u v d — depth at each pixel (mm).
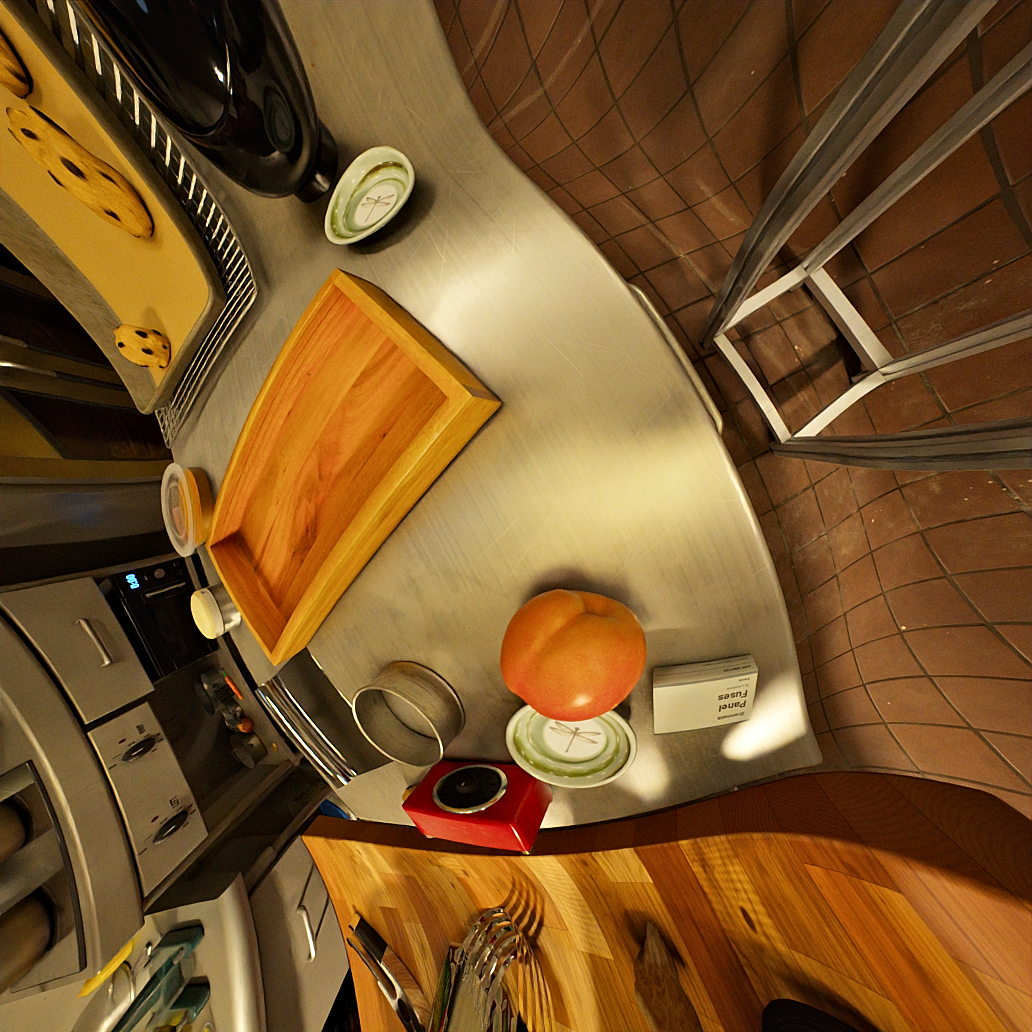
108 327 356
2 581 1098
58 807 843
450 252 235
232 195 296
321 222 265
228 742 1466
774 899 225
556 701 179
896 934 204
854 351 793
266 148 203
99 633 948
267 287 297
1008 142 700
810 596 957
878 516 841
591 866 278
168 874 918
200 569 1725
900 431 788
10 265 1002
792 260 803
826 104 748
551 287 220
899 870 196
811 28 750
